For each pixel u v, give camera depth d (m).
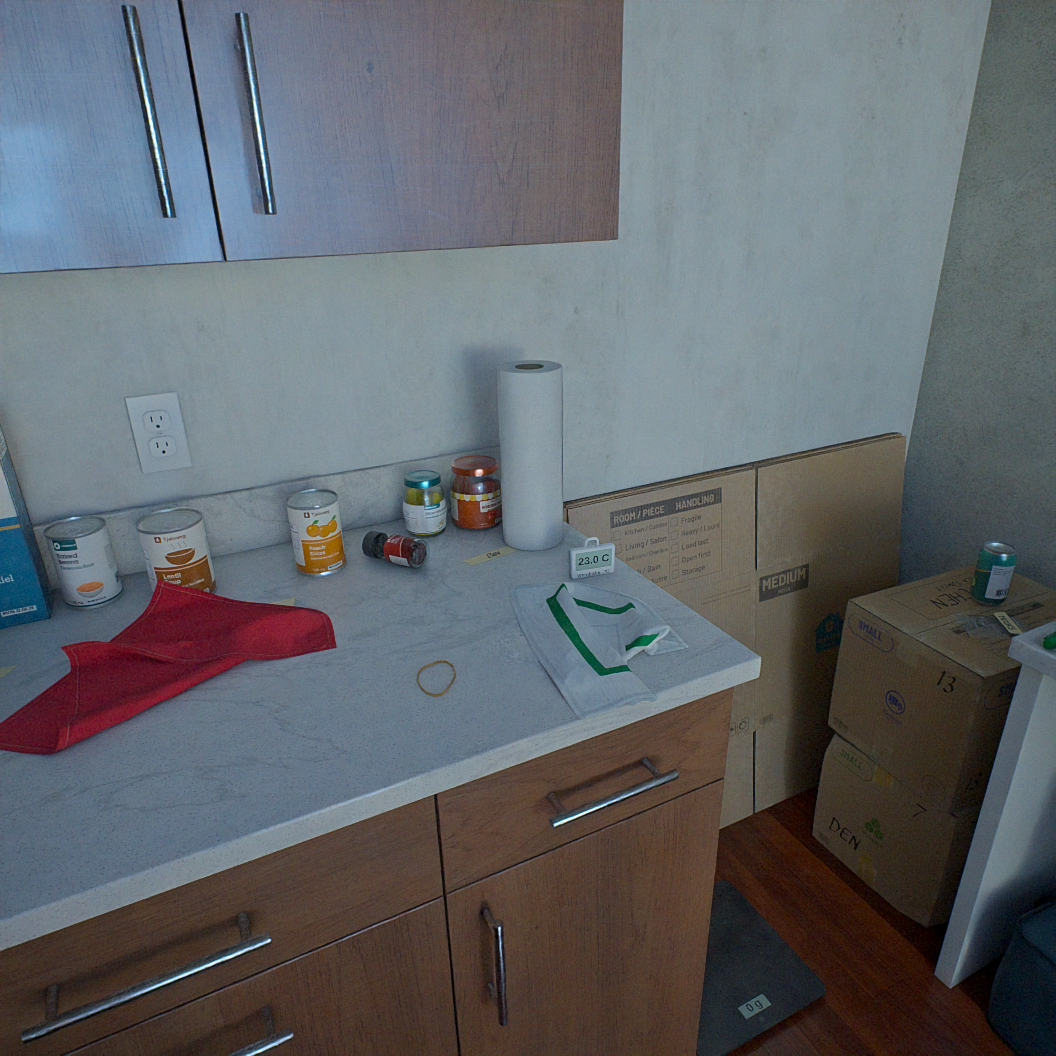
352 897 0.799
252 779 0.748
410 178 0.847
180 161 0.745
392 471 1.300
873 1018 1.440
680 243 1.417
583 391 1.435
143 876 0.649
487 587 1.101
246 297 1.118
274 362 1.168
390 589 1.103
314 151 0.795
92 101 0.699
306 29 0.754
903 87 1.521
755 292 1.535
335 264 1.158
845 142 1.505
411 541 1.147
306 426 1.224
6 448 1.000
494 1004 0.969
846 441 1.813
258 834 0.686
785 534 1.738
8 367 1.018
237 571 1.168
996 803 1.314
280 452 1.220
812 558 1.795
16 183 0.695
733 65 1.338
